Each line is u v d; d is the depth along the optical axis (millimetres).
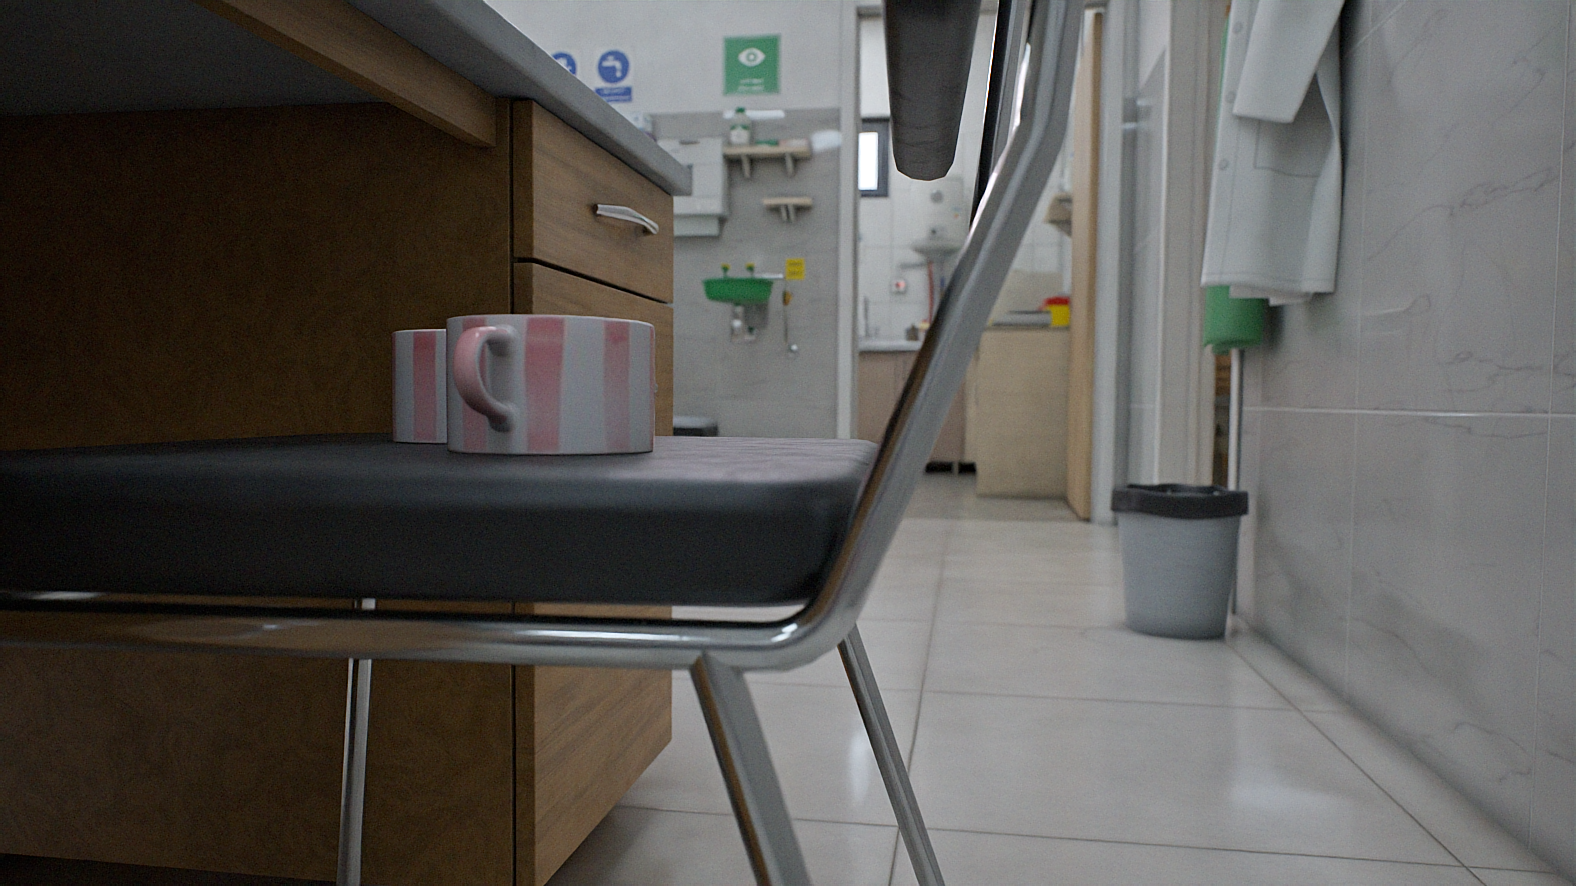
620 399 522
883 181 7991
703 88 4533
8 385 970
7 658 984
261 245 924
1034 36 377
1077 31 377
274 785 948
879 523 381
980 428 5627
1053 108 374
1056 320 6203
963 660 2070
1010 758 1503
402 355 626
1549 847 1167
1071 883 1114
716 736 387
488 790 916
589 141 1012
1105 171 4305
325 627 402
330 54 656
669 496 390
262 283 925
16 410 970
